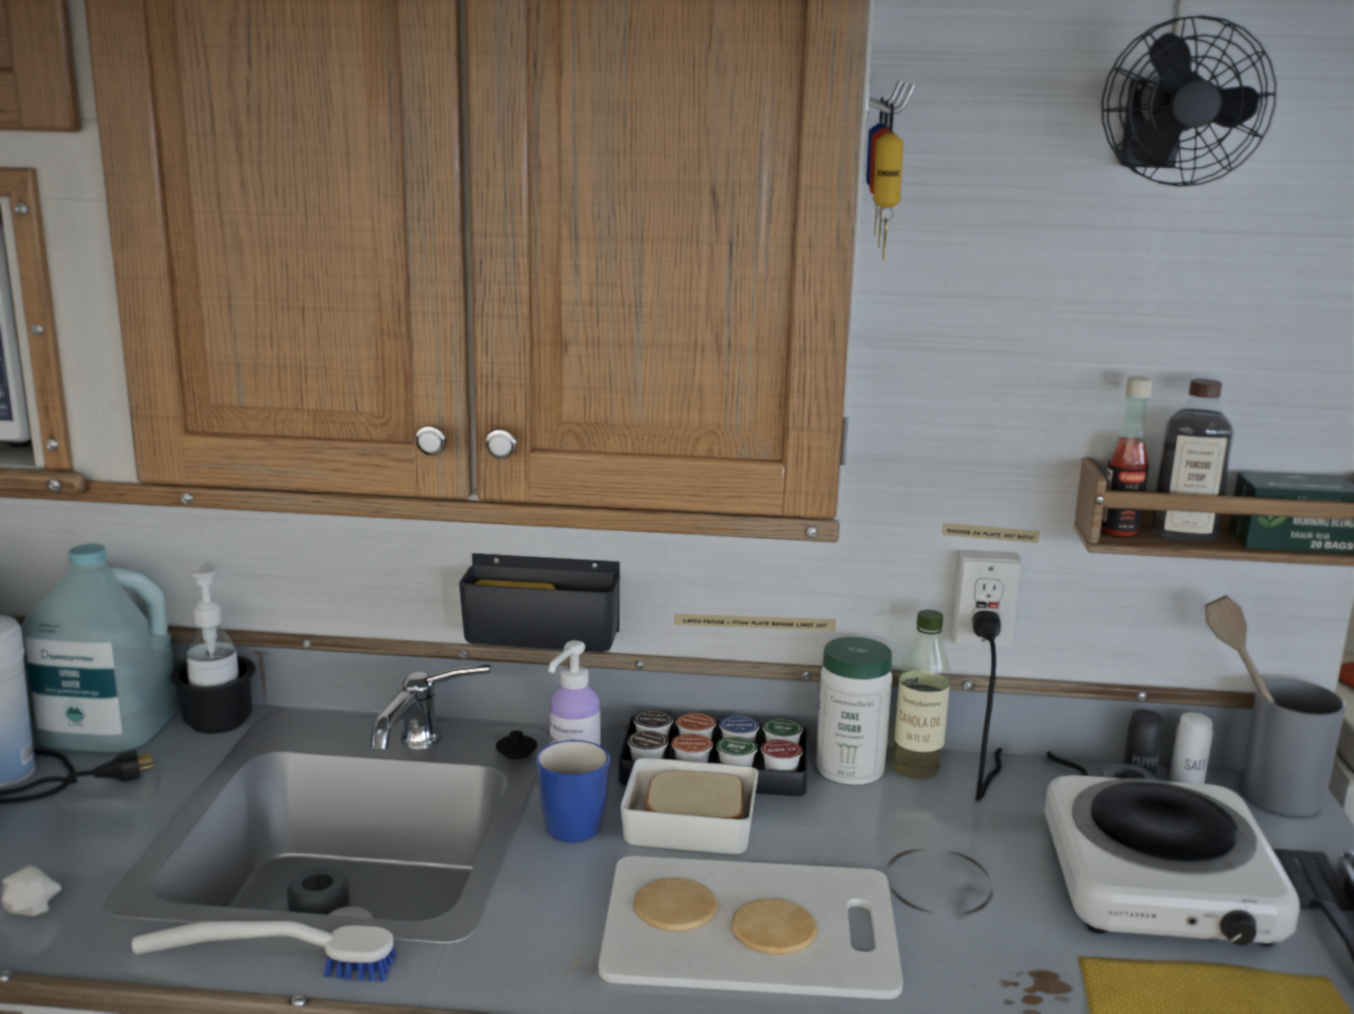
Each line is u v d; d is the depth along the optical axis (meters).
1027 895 1.489
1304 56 1.495
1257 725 1.663
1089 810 1.531
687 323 1.330
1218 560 1.686
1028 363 1.631
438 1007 1.294
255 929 1.335
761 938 1.377
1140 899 1.390
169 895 1.521
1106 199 1.563
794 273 1.304
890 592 1.741
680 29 1.244
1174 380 1.621
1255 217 1.554
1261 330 1.593
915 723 1.695
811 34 1.233
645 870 1.501
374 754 1.748
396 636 1.829
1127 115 1.516
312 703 1.868
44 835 1.557
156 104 1.321
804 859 1.546
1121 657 1.740
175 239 1.362
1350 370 1.598
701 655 1.795
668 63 1.254
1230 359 1.607
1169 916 1.391
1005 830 1.614
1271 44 1.494
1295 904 1.388
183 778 1.684
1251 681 1.733
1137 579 1.704
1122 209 1.565
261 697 1.873
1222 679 1.736
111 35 1.294
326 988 1.316
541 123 1.290
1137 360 1.618
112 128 1.322
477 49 1.266
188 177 1.333
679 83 1.259
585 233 1.311
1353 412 1.613
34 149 1.356
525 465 1.392
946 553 1.718
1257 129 1.399
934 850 1.570
